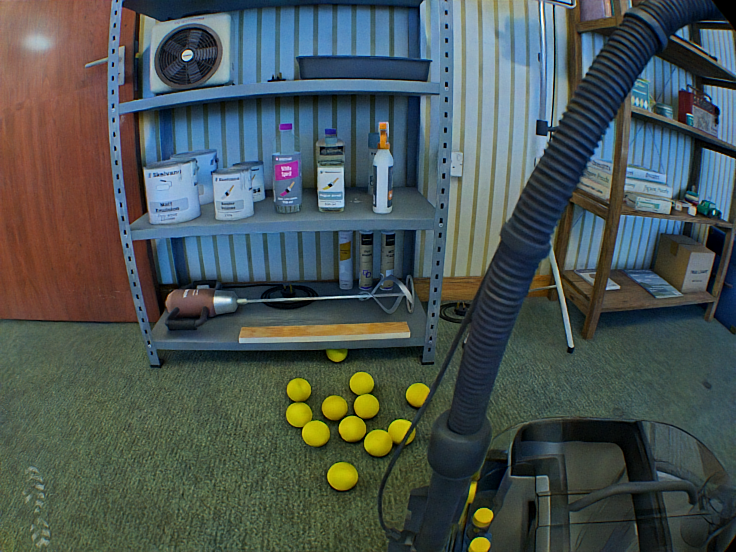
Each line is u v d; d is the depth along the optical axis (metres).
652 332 1.380
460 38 1.250
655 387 1.068
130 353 1.280
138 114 1.174
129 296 1.411
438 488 0.372
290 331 1.227
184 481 0.819
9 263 1.301
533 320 1.509
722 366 1.098
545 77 1.046
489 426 0.345
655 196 1.243
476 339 0.294
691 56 0.974
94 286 1.382
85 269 1.350
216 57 0.961
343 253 1.472
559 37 1.239
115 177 0.960
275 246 1.541
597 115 0.202
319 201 1.115
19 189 1.180
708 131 1.145
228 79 1.003
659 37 0.166
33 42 0.937
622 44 0.180
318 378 1.210
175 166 1.009
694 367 1.128
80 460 0.811
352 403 1.109
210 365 1.250
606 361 1.232
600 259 1.266
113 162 0.942
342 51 1.258
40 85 1.025
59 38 0.960
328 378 1.211
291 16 1.188
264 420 1.037
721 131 1.384
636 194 1.205
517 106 1.364
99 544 0.600
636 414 0.971
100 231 1.296
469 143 1.421
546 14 1.198
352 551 0.683
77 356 1.232
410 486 0.841
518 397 1.107
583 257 1.644
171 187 1.025
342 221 1.068
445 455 0.339
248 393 1.135
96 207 1.257
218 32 0.930
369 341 1.224
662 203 1.171
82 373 1.147
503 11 1.200
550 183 0.227
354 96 1.330
